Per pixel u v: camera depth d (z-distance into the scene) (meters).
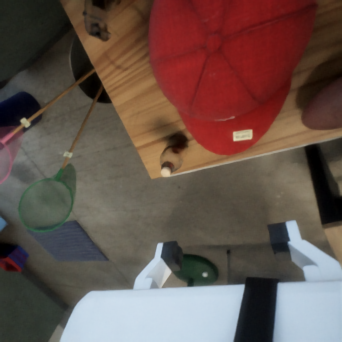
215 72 0.245
